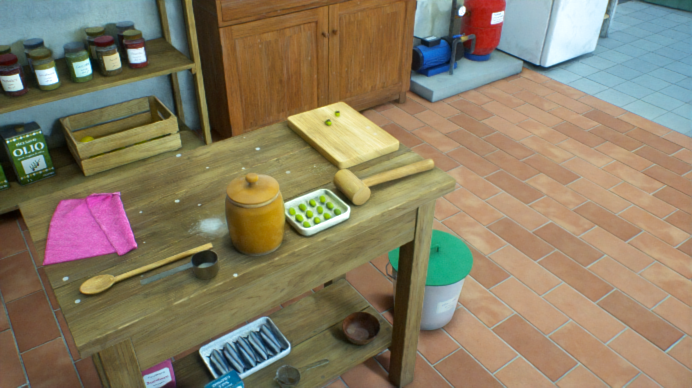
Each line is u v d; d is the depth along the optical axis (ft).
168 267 3.742
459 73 12.091
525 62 13.280
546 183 9.235
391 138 4.971
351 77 10.304
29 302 7.025
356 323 6.008
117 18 8.837
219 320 3.958
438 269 6.309
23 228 8.188
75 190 4.437
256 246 3.766
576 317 6.912
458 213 8.566
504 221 8.420
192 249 3.834
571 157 9.892
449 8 12.907
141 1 8.925
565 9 12.079
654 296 7.205
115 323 3.351
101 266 3.744
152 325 3.463
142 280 3.489
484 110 11.300
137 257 3.820
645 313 6.971
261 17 8.674
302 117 5.270
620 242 8.054
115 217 4.123
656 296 7.205
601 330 6.750
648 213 8.615
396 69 10.865
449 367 6.298
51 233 4.000
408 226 4.740
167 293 3.552
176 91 9.831
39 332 6.646
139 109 9.552
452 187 4.630
